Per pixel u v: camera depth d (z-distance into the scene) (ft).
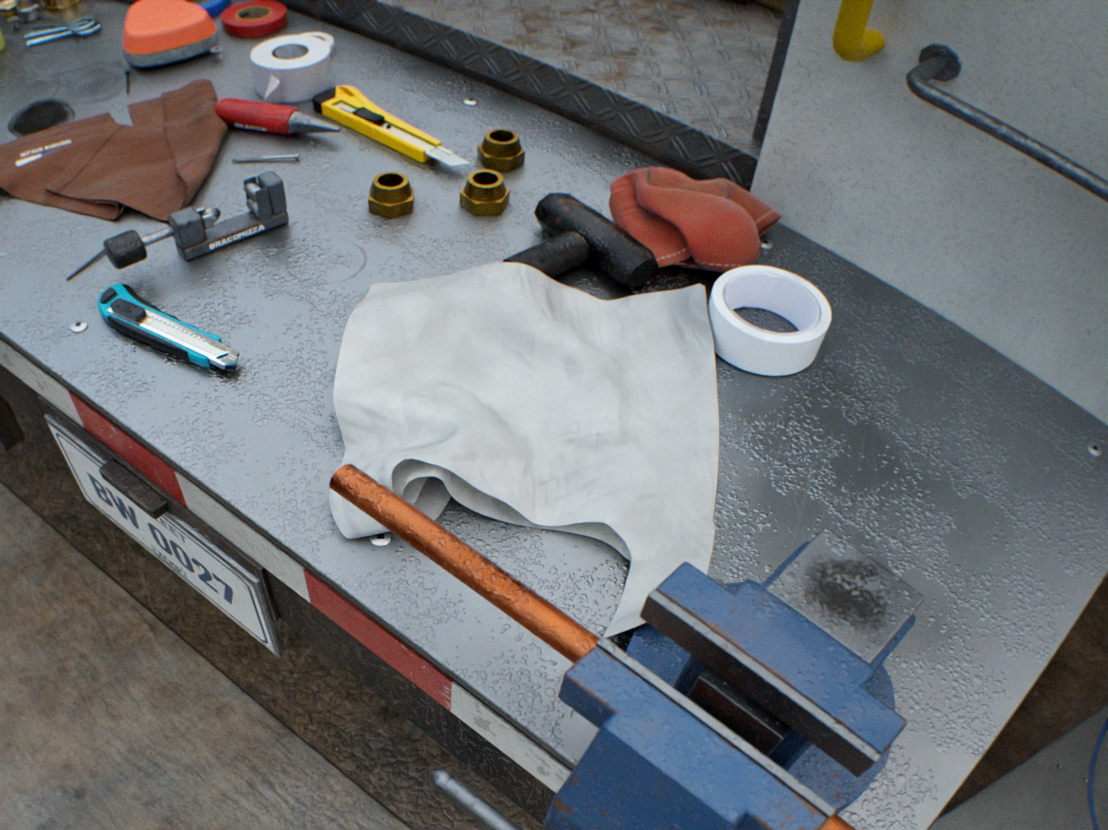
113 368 2.870
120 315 2.903
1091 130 2.075
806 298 2.767
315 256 3.047
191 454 2.721
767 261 3.015
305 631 3.196
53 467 5.950
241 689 5.317
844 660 1.802
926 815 2.234
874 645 2.018
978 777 4.958
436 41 3.467
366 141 3.315
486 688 2.406
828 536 2.133
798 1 2.478
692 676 2.072
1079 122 2.083
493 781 2.995
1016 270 2.590
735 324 2.691
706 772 1.720
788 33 2.597
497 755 2.790
